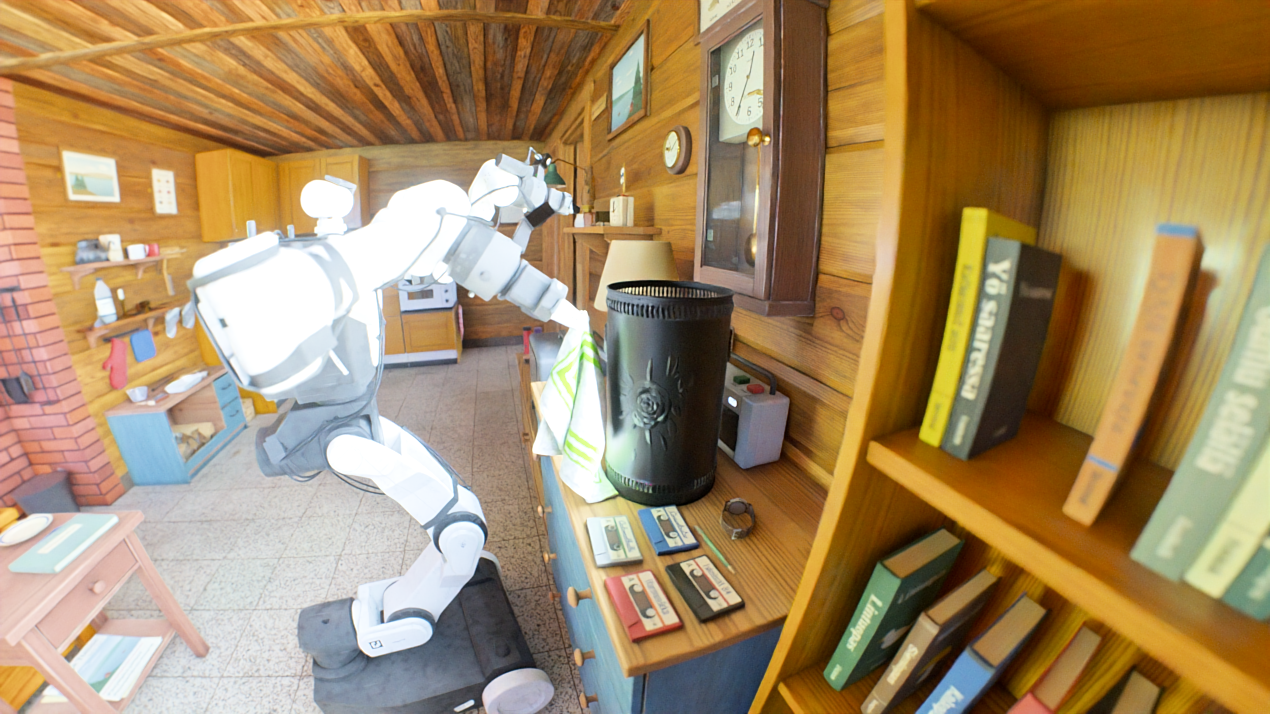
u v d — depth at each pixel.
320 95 1.928
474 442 2.489
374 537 1.582
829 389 0.706
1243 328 0.096
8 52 0.613
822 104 0.596
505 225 4.190
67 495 1.125
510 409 2.986
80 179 1.162
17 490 0.948
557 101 2.698
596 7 1.372
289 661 0.935
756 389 0.772
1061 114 0.270
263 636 0.989
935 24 0.205
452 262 0.494
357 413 0.676
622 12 1.416
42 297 1.021
